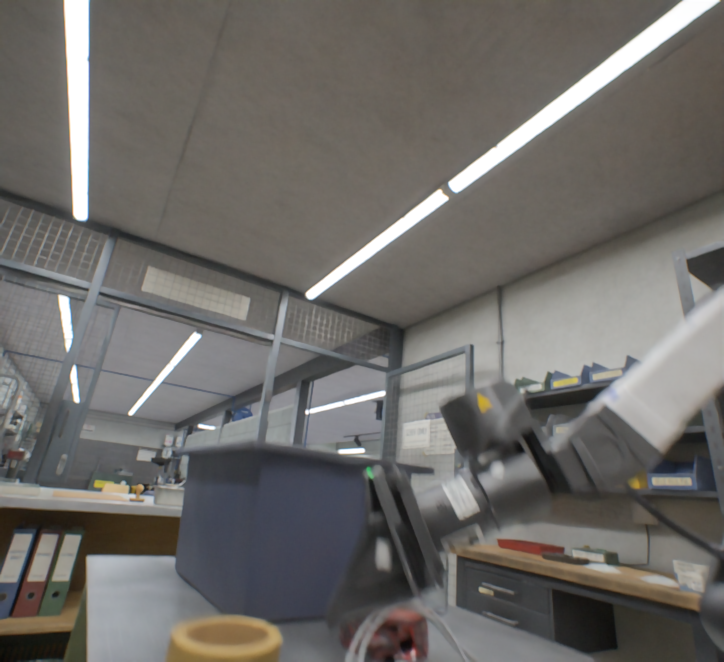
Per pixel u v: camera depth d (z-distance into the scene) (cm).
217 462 74.6
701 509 160.9
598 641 161.7
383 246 250.0
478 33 131.6
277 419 525.1
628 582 132.0
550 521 210.1
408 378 342.5
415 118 163.4
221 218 237.8
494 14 126.1
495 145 169.6
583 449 32.9
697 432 147.3
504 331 269.0
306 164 192.2
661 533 169.6
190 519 81.0
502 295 278.6
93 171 209.4
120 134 184.7
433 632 60.8
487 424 36.4
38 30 143.7
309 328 387.5
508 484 34.4
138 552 220.0
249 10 131.3
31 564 167.1
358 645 49.6
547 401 212.2
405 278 283.7
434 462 291.5
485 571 192.6
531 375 242.8
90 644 44.9
